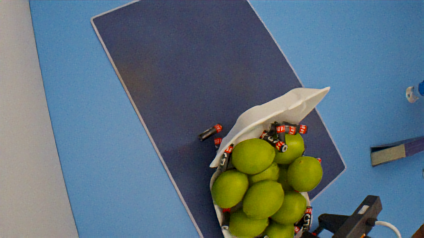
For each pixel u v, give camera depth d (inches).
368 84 24.26
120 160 21.41
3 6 13.59
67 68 24.35
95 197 20.19
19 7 19.40
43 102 20.92
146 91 23.60
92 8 26.77
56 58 24.68
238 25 26.39
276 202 15.68
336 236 12.36
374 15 27.91
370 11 28.11
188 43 25.47
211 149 21.72
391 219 18.23
